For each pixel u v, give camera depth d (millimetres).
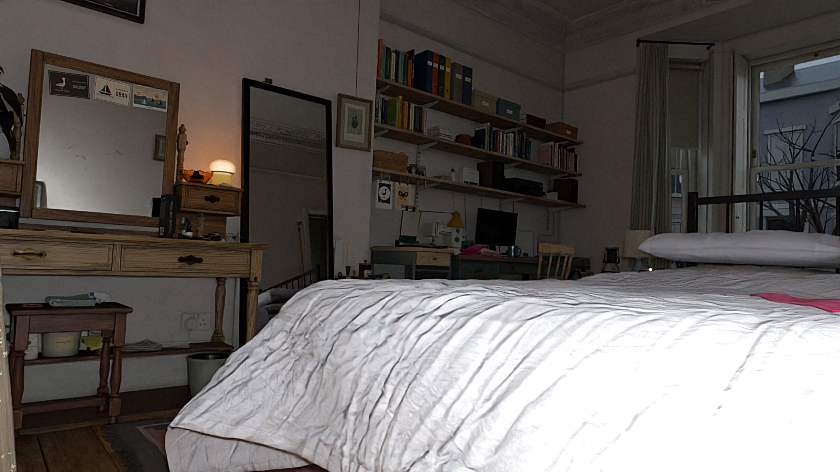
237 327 2877
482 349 665
